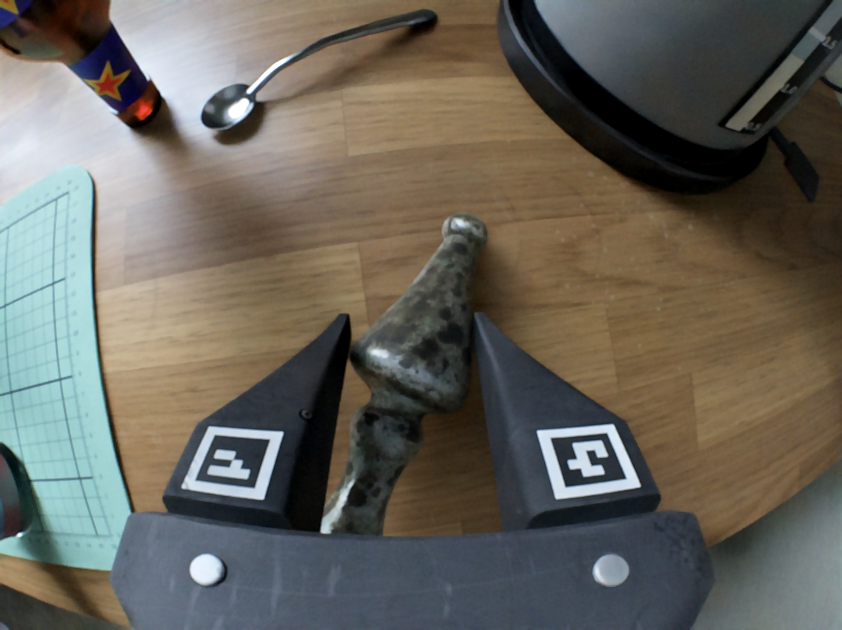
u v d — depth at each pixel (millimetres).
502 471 96
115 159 176
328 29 191
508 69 191
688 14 99
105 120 179
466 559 55
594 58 147
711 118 135
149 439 158
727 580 467
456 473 163
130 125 173
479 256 176
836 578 233
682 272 180
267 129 181
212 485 71
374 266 173
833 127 213
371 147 181
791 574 323
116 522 147
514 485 83
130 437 157
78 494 148
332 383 116
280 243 173
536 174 183
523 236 178
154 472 156
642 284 178
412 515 160
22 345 156
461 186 180
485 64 191
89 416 154
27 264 162
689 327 176
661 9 105
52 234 165
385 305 171
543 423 87
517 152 184
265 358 166
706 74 116
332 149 180
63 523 144
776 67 94
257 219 174
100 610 140
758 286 182
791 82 98
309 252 173
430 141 183
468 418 166
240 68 186
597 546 55
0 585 830
